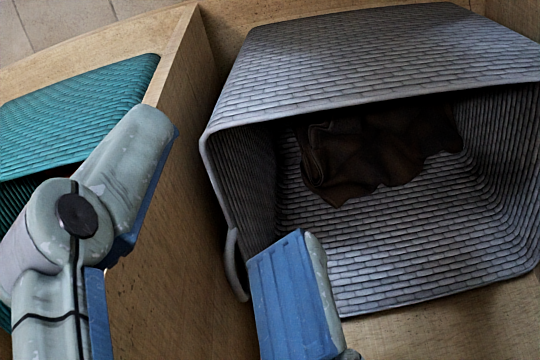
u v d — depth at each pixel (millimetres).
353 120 566
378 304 582
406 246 636
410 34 467
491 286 598
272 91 395
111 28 618
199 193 450
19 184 742
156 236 306
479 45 407
